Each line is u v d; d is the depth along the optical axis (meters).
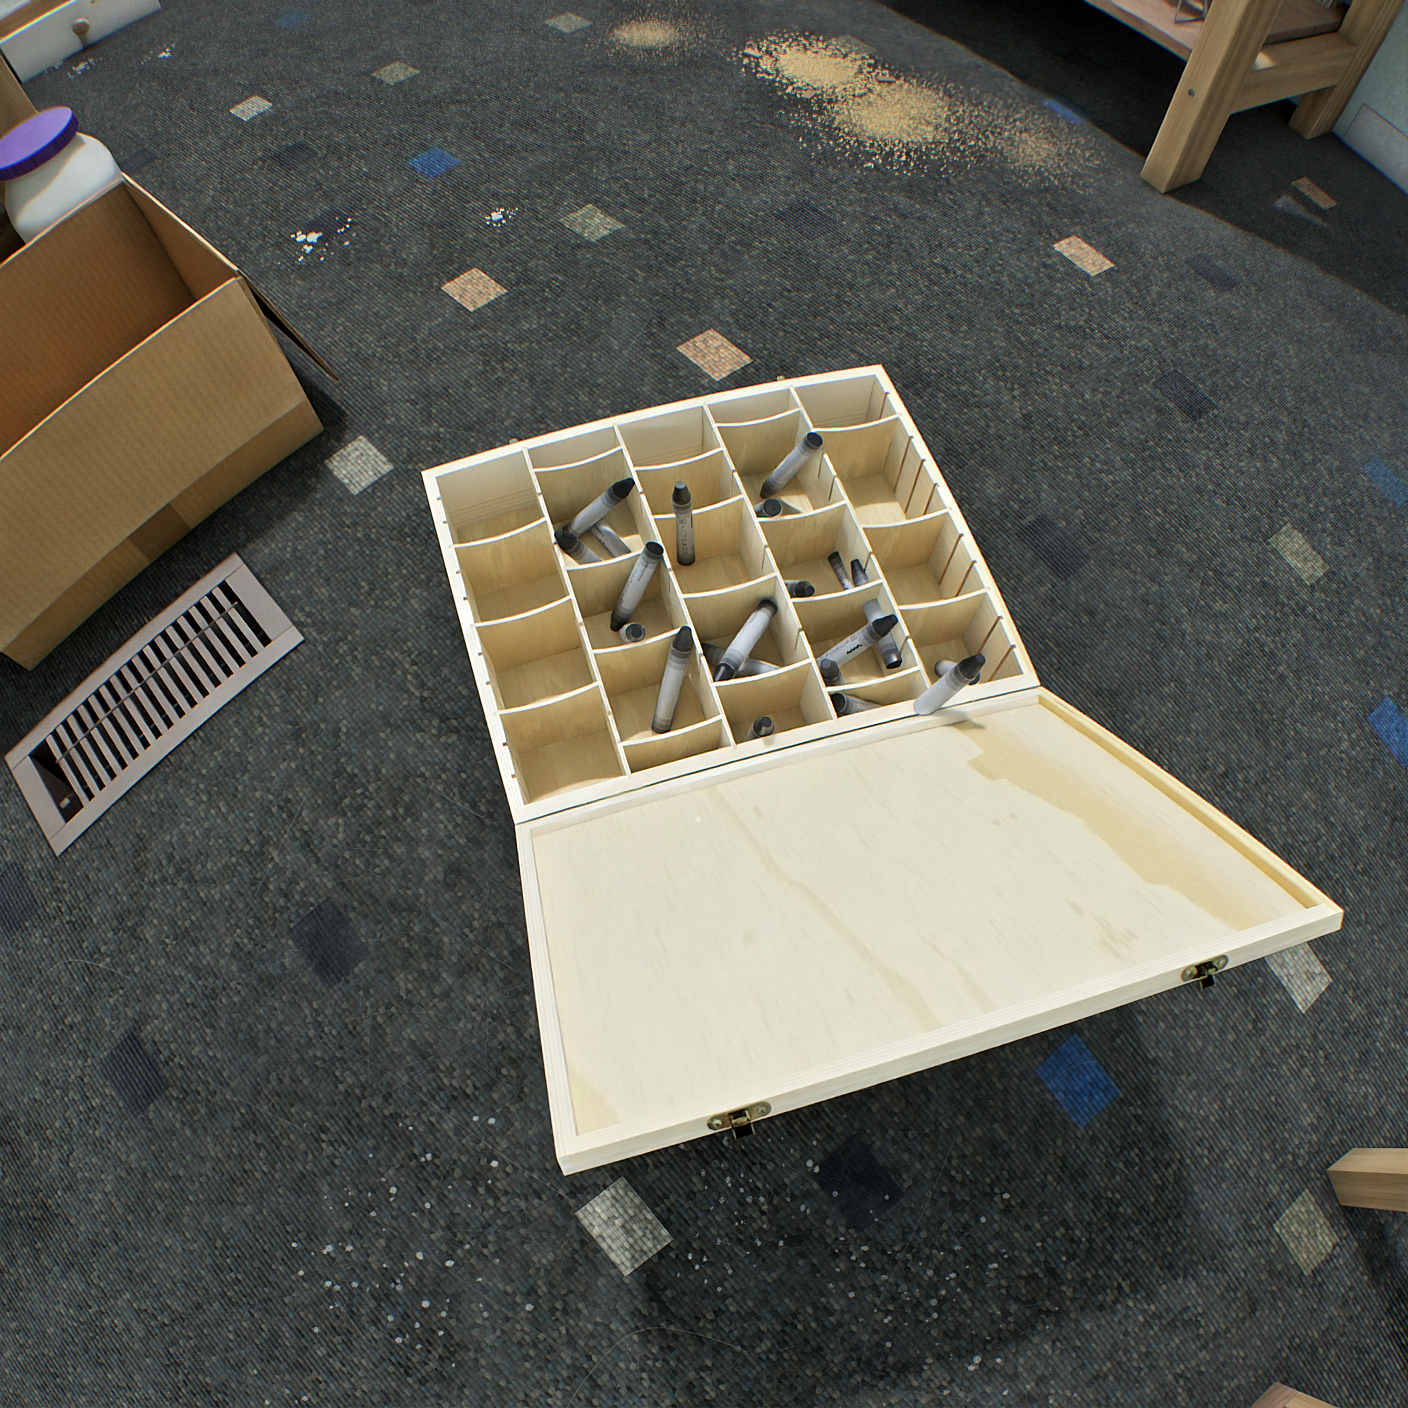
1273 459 0.733
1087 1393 0.658
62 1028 0.737
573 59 0.848
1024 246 0.775
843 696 0.636
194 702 0.813
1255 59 0.582
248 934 0.735
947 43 0.827
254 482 0.786
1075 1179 0.677
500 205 0.815
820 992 0.441
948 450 0.748
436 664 0.750
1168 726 0.710
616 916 0.532
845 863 0.519
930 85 0.815
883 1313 0.675
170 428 0.646
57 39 0.906
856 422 0.724
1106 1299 0.665
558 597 0.735
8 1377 0.708
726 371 0.769
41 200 0.622
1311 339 0.748
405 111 0.850
